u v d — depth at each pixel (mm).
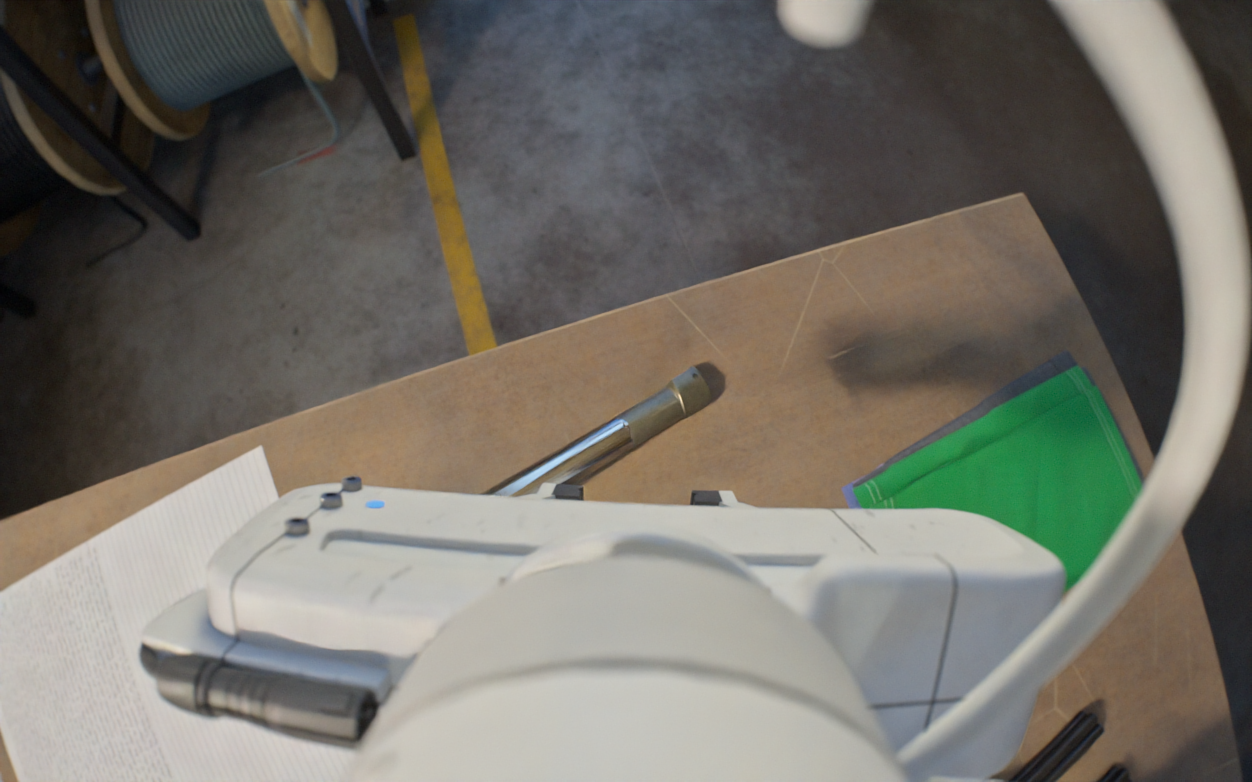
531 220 1390
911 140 1487
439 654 73
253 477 442
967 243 515
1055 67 1607
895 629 107
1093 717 378
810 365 478
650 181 1426
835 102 1514
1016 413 456
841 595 106
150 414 1237
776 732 52
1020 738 114
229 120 1481
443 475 448
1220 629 1126
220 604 108
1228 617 1134
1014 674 81
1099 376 481
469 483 447
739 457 456
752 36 1576
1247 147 1580
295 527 132
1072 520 428
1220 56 1720
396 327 1310
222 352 1285
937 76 1561
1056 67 1607
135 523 427
